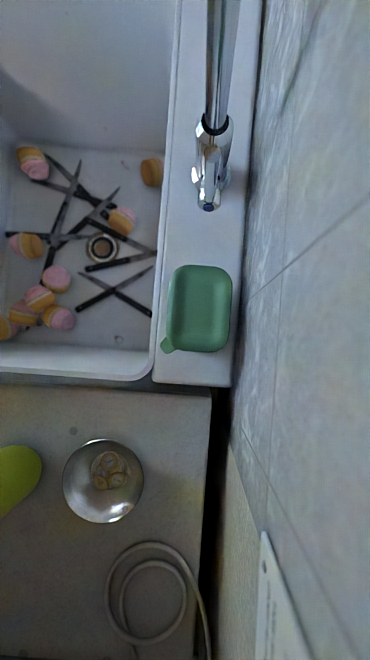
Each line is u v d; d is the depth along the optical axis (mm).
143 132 598
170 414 364
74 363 393
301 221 149
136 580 360
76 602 359
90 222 628
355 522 83
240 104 342
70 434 363
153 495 362
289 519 135
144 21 408
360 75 102
